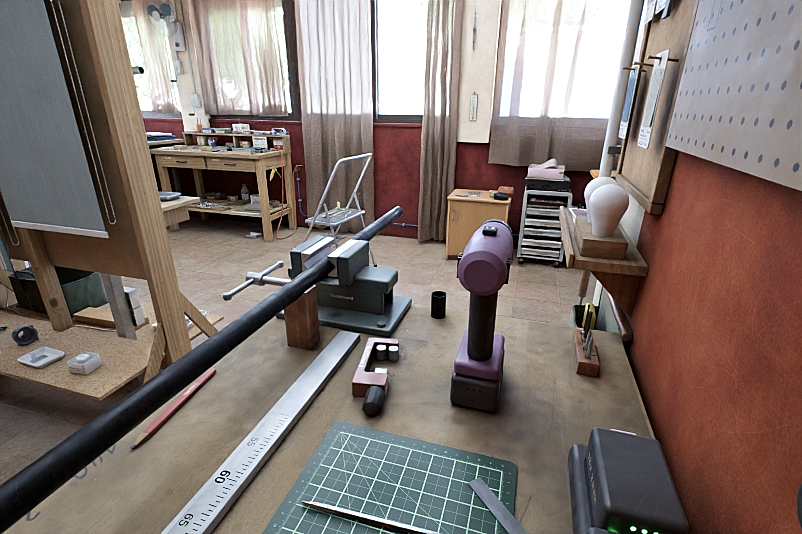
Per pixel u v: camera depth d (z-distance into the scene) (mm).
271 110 4033
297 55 3873
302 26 3597
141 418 379
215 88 4158
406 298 818
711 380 406
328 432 499
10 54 1301
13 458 1560
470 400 535
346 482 433
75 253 1694
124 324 1809
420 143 3787
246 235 4111
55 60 1258
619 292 704
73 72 1378
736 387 360
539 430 508
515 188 3680
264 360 642
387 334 704
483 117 3504
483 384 522
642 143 639
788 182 285
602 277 704
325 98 3846
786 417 292
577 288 3047
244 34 3862
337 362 619
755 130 337
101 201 1548
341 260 714
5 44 1293
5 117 1403
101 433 346
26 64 1297
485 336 505
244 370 617
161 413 531
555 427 513
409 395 568
